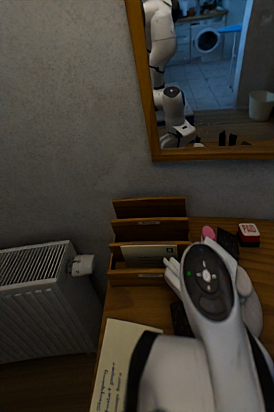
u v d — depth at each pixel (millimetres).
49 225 786
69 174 638
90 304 928
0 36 413
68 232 811
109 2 368
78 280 830
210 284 294
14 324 830
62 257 736
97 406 485
